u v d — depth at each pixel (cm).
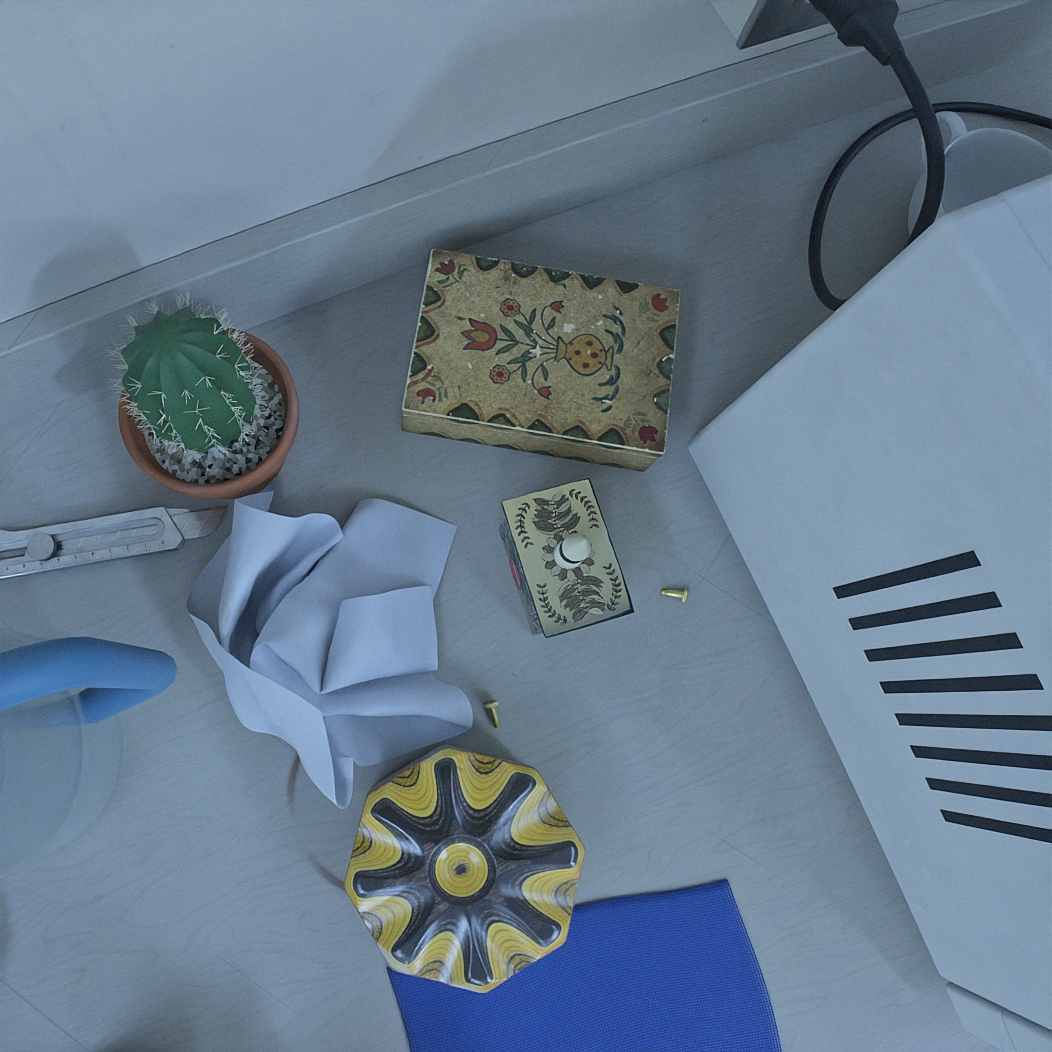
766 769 47.3
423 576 48.9
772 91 50.3
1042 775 30.1
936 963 43.0
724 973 44.5
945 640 33.2
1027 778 31.1
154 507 50.5
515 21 38.6
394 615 45.6
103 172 37.3
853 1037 43.8
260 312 51.8
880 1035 43.8
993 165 52.7
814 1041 43.7
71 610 49.0
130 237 42.6
